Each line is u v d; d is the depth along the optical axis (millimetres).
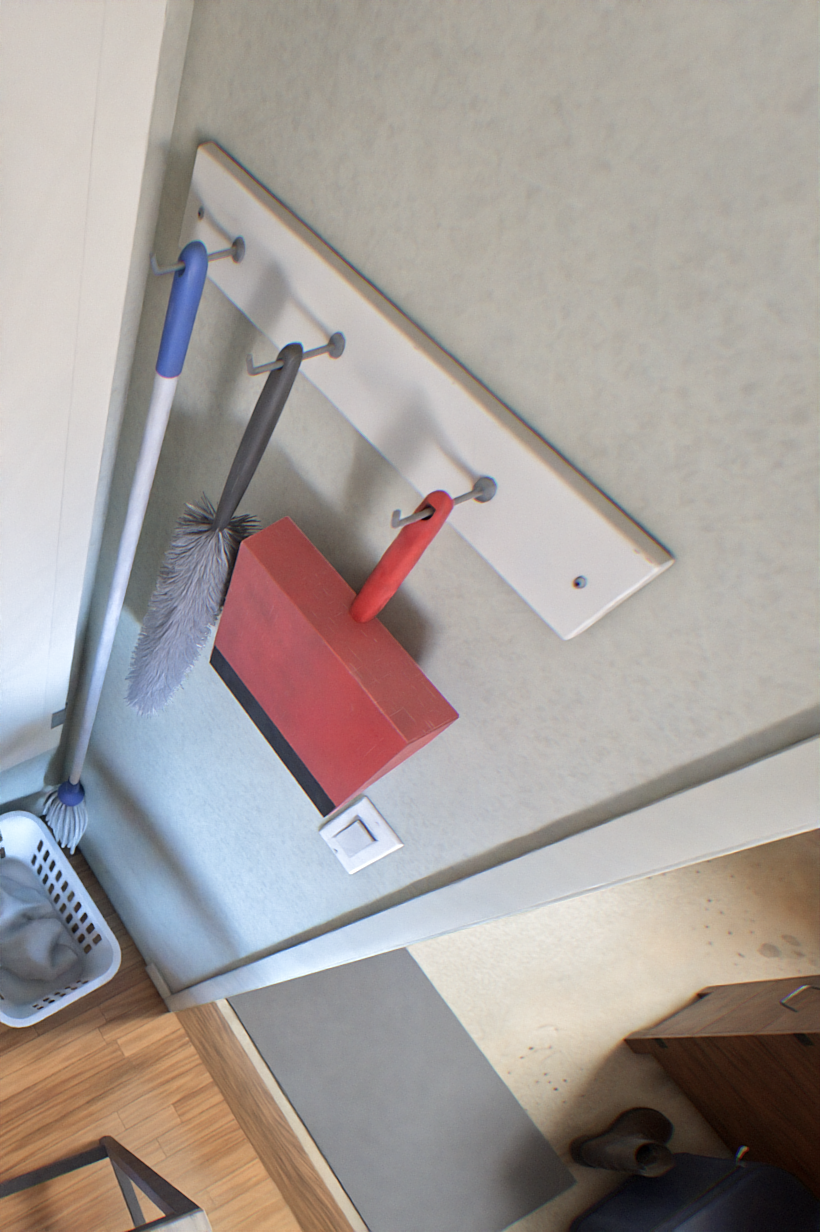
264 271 528
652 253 336
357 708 549
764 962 1883
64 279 491
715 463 349
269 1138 1748
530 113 355
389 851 718
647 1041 1750
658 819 443
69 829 1712
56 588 826
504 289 401
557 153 352
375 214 449
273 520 663
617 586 401
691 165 312
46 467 642
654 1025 1830
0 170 413
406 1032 1834
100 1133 1766
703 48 294
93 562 1054
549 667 476
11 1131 1772
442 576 521
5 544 711
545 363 398
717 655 384
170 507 814
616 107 326
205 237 566
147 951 1855
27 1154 1752
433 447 466
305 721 643
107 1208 1703
